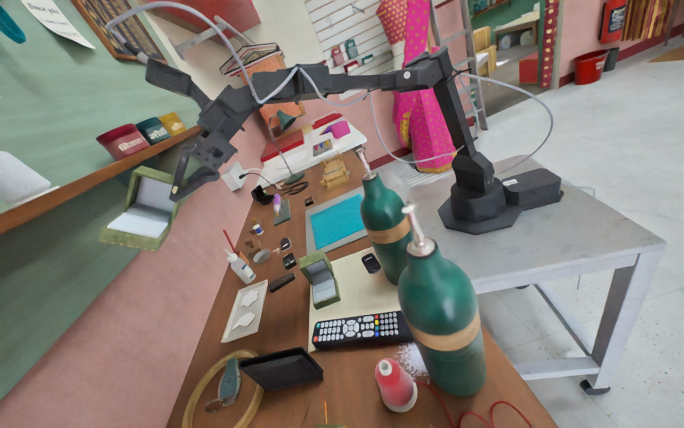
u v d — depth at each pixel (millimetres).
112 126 603
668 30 2521
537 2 6179
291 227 896
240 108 352
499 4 5952
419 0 1731
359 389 381
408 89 500
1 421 292
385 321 430
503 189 685
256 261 794
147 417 437
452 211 739
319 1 2123
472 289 247
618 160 1587
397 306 470
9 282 331
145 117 734
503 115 2773
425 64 460
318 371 406
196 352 579
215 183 1009
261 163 1754
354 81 418
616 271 544
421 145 2206
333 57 2285
